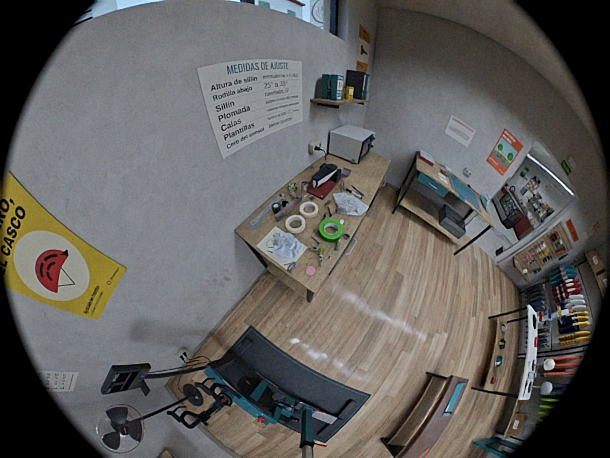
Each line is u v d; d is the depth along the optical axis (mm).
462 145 1018
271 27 224
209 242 729
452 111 830
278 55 379
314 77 644
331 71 698
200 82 255
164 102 204
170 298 556
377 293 1402
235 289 1196
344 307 1342
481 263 1379
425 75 731
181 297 639
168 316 553
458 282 1300
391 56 784
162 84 154
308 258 767
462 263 1460
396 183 2286
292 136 871
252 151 688
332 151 1326
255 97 484
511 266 890
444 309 1134
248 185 801
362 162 1312
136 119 154
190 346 824
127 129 144
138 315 337
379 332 1143
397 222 1951
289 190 1054
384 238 1802
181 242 552
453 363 633
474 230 1824
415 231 1854
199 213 593
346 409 598
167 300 536
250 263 1231
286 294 1435
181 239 547
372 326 1194
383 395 666
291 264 667
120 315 226
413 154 1710
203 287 808
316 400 723
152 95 152
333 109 1043
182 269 603
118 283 239
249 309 1320
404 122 1452
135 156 216
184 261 603
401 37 476
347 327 1215
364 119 1801
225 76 308
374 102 1501
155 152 280
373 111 1626
